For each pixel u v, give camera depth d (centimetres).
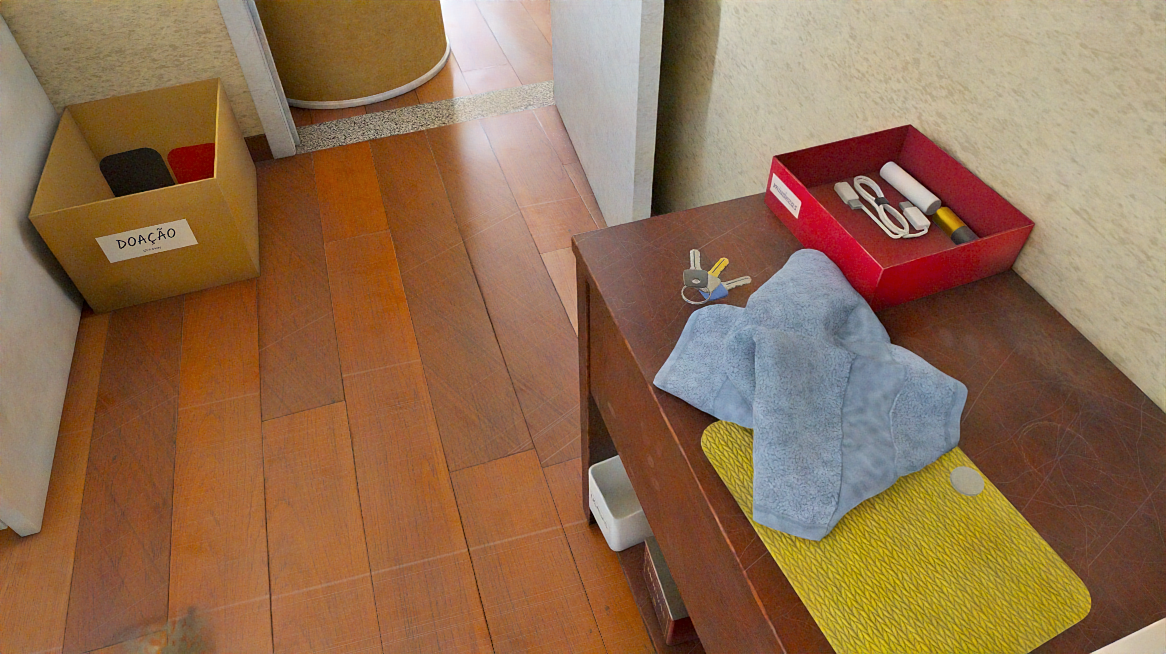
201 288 143.2
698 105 124.7
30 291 121.6
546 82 197.7
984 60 64.9
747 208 73.4
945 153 70.3
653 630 86.8
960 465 52.0
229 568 103.2
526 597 100.0
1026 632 43.7
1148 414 55.2
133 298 139.6
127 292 138.2
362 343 132.8
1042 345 60.3
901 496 50.4
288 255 150.0
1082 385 57.3
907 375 53.5
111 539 106.3
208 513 109.3
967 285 65.4
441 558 104.0
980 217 68.3
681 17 122.3
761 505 48.7
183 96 154.1
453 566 103.2
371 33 180.1
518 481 112.6
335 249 151.1
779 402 50.4
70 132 146.5
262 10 173.3
